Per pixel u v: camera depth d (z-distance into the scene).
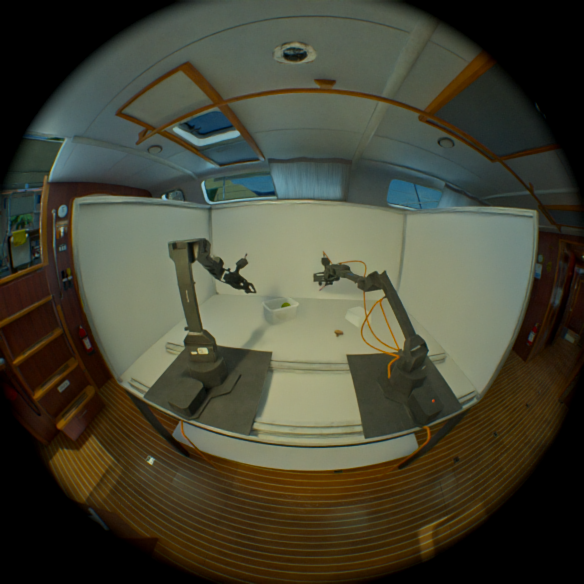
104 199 0.353
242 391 0.498
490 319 0.385
